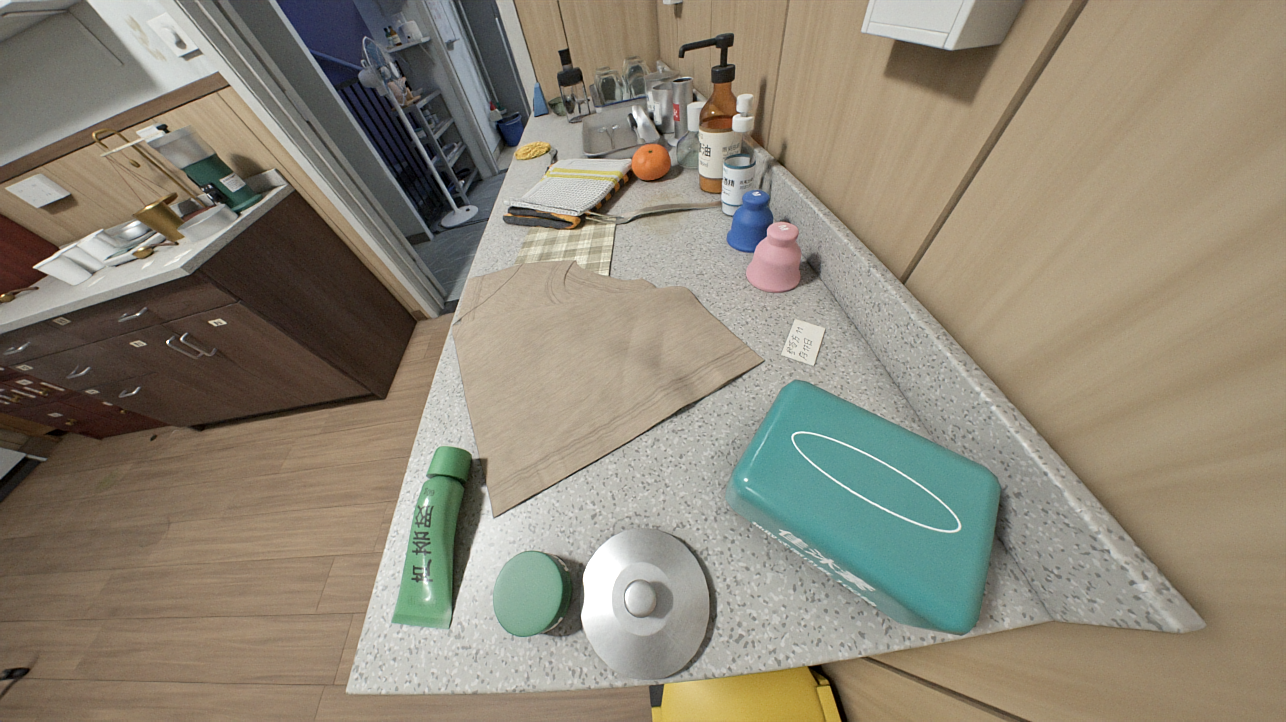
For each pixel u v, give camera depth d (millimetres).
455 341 369
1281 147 80
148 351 1042
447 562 216
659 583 190
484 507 249
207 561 1106
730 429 256
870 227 270
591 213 474
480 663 187
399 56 2166
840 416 187
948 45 148
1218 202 93
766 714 440
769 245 316
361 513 1138
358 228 1319
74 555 1214
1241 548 98
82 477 1513
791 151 370
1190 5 89
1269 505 91
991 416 175
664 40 871
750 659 169
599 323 337
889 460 167
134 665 912
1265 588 93
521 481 254
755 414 260
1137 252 115
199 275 834
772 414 200
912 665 290
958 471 157
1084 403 141
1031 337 161
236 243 937
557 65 971
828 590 182
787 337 301
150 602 1037
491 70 3208
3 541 1329
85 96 844
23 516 1411
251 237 984
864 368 267
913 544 142
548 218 497
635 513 230
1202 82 91
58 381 1113
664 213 471
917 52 190
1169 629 109
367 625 208
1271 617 92
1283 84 77
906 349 234
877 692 356
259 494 1260
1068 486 142
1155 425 117
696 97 640
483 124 3092
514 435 282
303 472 1294
